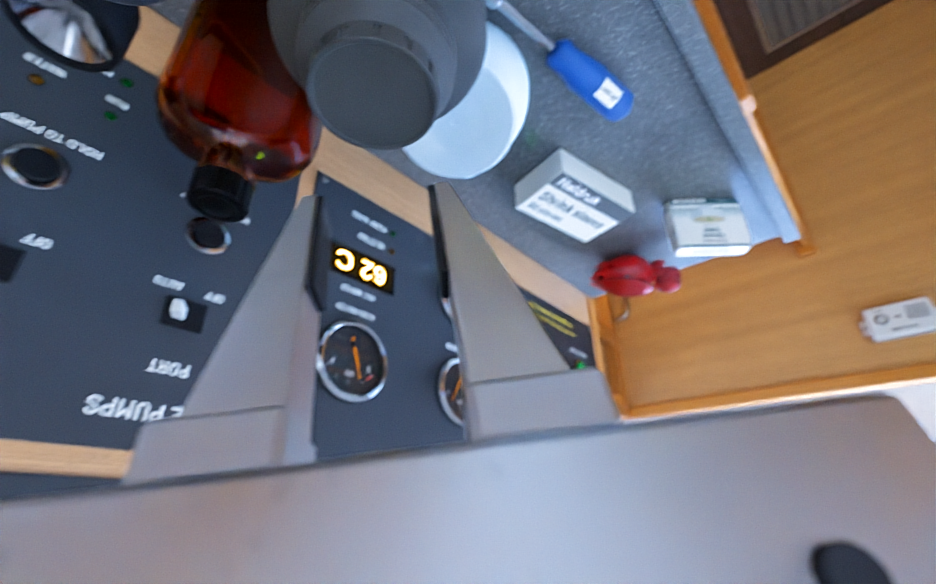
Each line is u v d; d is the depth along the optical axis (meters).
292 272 0.097
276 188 0.386
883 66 1.165
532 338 0.082
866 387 0.981
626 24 0.362
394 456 0.050
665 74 0.402
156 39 0.351
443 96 0.195
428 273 0.497
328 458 0.345
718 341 1.236
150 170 0.314
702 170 0.510
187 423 0.071
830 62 1.260
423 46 0.171
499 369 0.078
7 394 0.229
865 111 1.161
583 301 0.780
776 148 1.290
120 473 0.254
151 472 0.066
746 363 1.171
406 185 0.522
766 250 1.223
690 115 0.442
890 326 0.971
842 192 1.140
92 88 0.303
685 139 0.469
